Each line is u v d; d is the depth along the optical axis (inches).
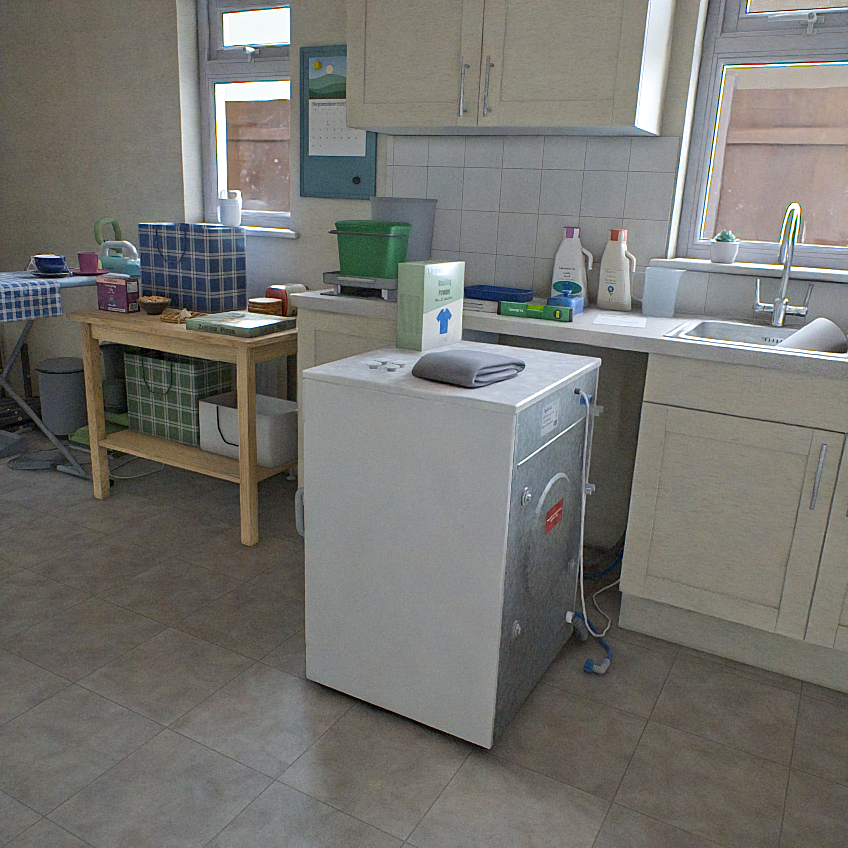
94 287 155.68
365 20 100.96
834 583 79.12
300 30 119.95
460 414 64.40
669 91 96.84
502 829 63.43
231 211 134.98
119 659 83.82
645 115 90.65
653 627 92.47
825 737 76.23
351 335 101.17
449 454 65.82
